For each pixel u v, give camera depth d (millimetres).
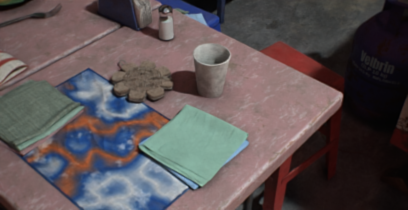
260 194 1800
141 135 987
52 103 1030
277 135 999
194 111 1012
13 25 1267
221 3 2553
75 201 863
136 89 1068
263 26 2630
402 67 1870
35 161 929
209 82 1043
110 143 968
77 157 939
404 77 1900
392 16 1830
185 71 1145
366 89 1991
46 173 908
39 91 1057
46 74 1123
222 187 896
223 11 2598
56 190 881
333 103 1083
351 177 1872
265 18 2690
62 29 1260
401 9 1794
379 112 2040
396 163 1931
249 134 999
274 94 1093
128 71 1110
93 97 1068
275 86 1114
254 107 1060
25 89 1063
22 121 988
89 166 923
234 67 1162
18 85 1092
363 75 1972
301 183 1843
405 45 1853
